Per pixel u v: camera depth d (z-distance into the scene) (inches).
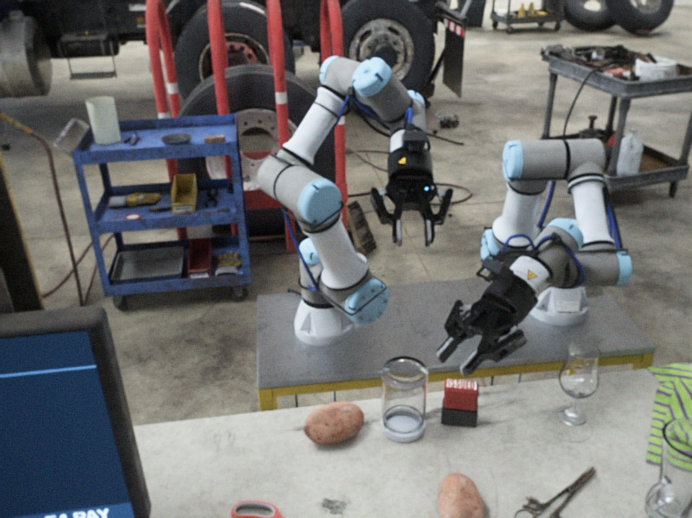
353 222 159.74
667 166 176.09
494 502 39.15
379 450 43.01
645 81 153.45
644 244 153.05
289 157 44.83
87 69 328.23
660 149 209.70
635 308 129.46
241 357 117.89
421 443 43.50
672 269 142.63
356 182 190.12
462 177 191.96
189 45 209.86
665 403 46.12
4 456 29.18
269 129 159.05
